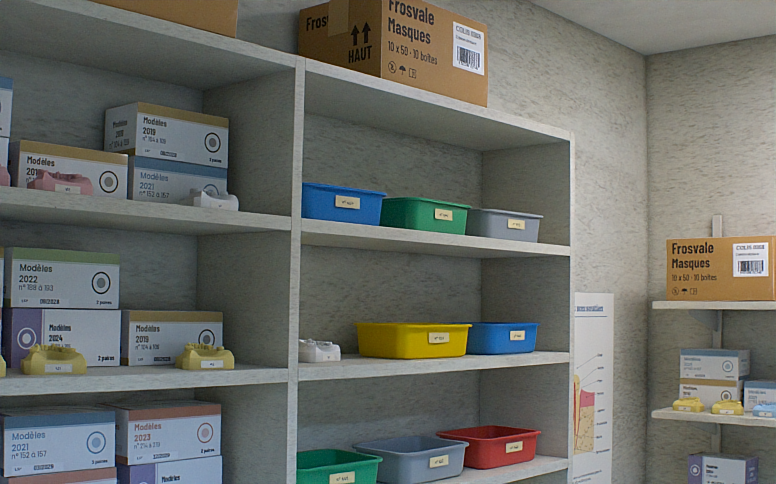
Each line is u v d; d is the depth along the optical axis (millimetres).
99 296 1187
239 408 1329
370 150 1724
